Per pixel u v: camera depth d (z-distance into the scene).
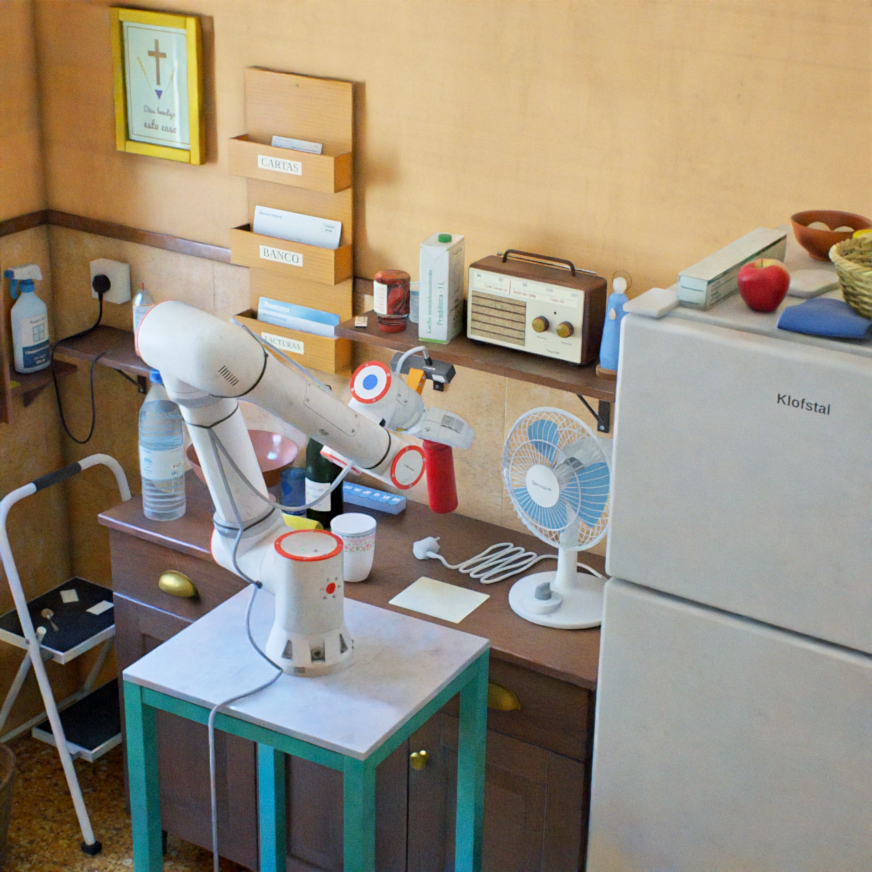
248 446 2.878
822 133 2.928
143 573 3.581
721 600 2.562
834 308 2.450
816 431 2.388
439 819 3.331
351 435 2.836
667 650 2.644
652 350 2.492
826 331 2.403
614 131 3.145
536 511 3.132
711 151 3.051
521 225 3.319
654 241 3.171
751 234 2.715
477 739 3.084
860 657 2.470
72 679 4.495
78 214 3.975
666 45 3.035
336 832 3.505
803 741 2.560
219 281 3.799
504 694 3.123
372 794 2.761
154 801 3.021
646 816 2.770
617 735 2.750
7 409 3.455
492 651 3.101
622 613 2.669
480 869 3.224
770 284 2.478
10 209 3.935
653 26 3.038
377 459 2.898
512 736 3.165
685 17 2.999
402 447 2.924
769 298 2.488
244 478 2.828
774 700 2.565
